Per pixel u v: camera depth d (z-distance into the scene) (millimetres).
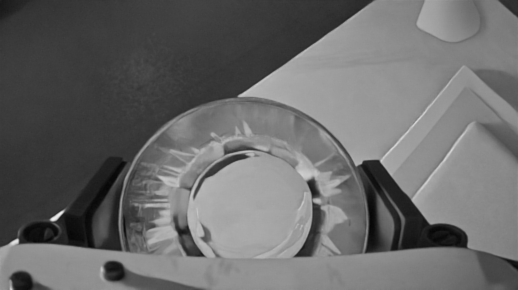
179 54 1445
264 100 119
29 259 51
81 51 1410
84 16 1507
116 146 1210
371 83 466
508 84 480
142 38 1472
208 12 1575
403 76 476
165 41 1474
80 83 1331
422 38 515
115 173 112
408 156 400
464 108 440
